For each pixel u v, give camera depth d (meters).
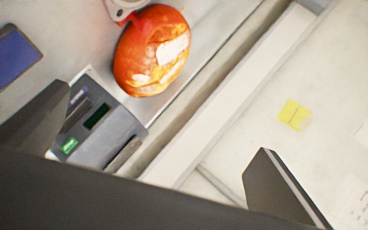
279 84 0.823
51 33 0.422
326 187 0.750
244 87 0.785
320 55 0.841
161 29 0.541
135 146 0.619
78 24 0.453
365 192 0.744
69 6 0.415
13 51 0.378
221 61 0.846
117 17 0.442
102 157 0.545
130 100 0.789
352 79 0.820
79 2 0.425
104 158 0.550
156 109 0.781
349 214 0.732
